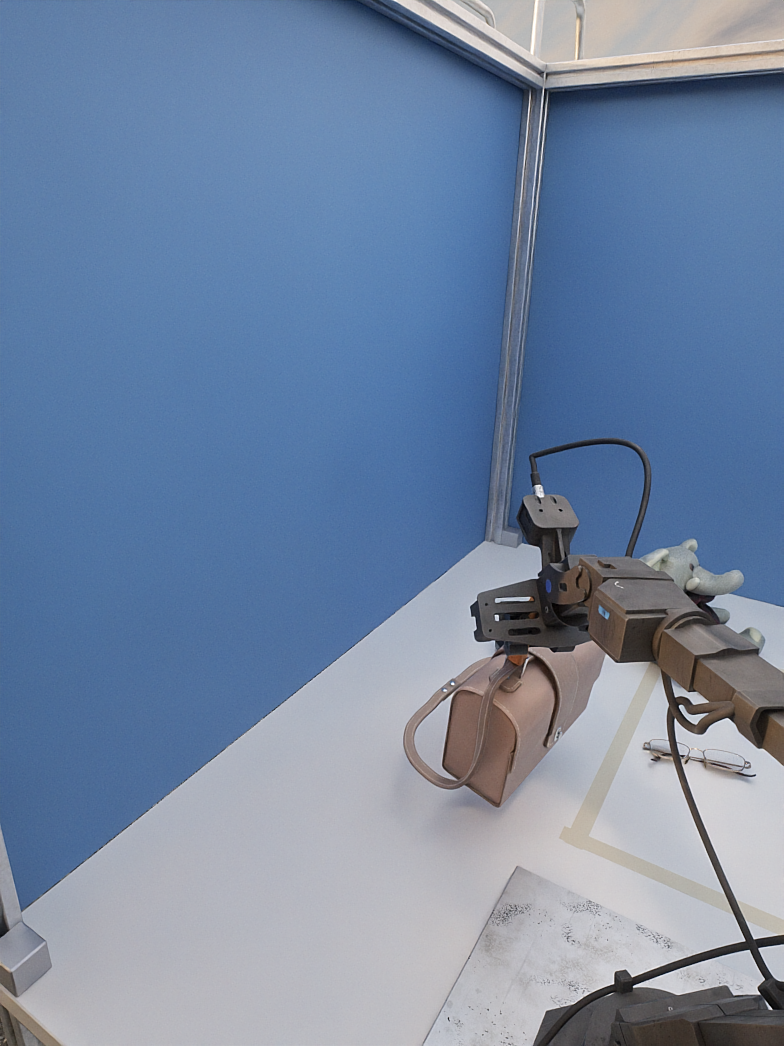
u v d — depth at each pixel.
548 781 0.905
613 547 1.520
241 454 0.846
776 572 1.361
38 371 0.600
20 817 0.684
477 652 1.188
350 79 0.868
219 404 0.795
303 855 0.785
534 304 1.447
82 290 0.619
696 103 1.196
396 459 1.184
